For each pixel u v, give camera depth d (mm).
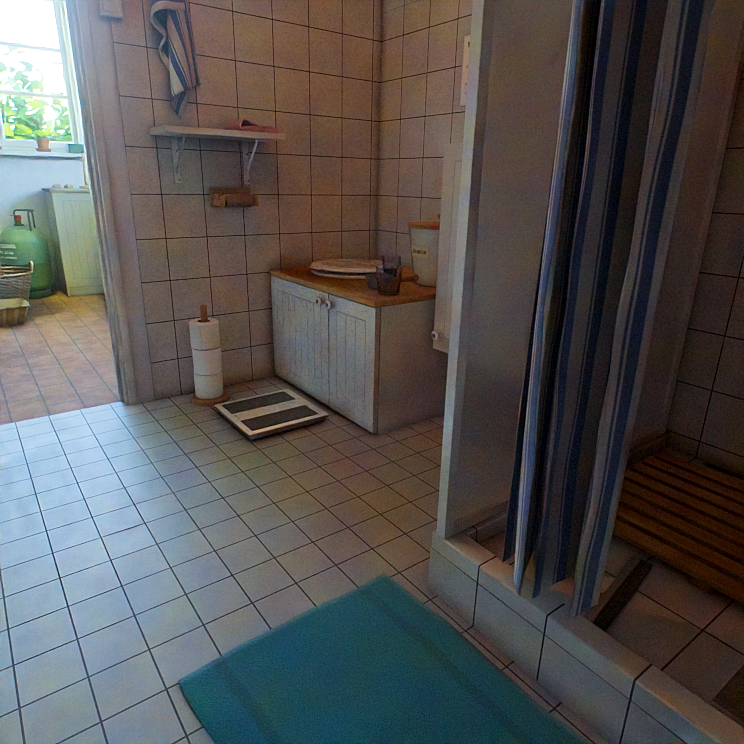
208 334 1985
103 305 3599
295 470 1605
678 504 1236
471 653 985
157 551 1245
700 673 842
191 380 2151
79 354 2603
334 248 2376
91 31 1664
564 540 887
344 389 1917
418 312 1792
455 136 2011
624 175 717
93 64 1680
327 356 1971
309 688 912
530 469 818
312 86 2118
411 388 1869
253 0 1906
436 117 2070
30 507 1399
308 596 1120
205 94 1897
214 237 2051
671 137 627
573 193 772
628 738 808
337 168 2279
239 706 877
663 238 673
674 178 650
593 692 845
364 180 2373
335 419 1954
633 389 736
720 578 1004
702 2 586
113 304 1913
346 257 2426
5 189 3732
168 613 1068
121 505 1416
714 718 727
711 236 1387
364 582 1162
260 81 1996
